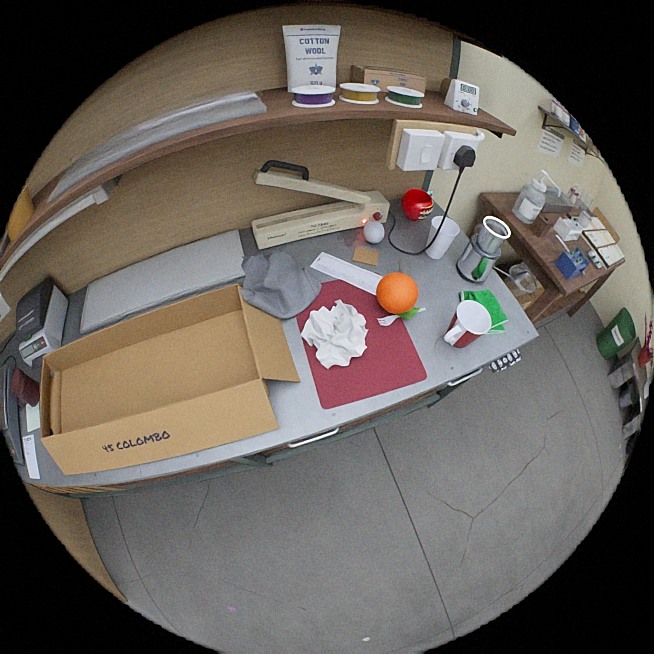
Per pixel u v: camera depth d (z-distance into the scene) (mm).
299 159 699
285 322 675
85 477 460
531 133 800
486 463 1261
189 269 737
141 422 463
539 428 1333
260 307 608
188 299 587
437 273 761
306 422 560
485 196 1069
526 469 1219
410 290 591
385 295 603
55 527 591
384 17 311
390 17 308
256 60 408
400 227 855
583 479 1109
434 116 420
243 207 777
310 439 618
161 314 591
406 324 676
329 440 1166
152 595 823
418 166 484
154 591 847
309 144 665
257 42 359
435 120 429
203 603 869
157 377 595
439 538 1083
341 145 695
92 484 455
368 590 961
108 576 768
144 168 542
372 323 671
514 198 1097
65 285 691
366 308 692
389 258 783
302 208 857
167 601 825
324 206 805
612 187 997
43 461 448
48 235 514
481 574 936
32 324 519
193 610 827
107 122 374
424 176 875
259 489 1220
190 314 631
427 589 937
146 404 561
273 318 650
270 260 723
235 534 1101
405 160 466
